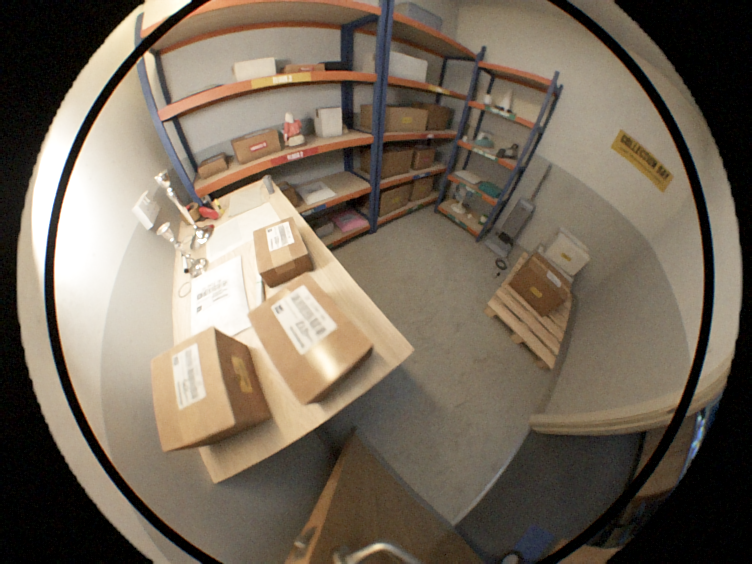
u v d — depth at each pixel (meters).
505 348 1.235
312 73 0.576
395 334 0.379
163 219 0.438
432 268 1.669
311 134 1.115
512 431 0.863
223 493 0.151
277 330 0.276
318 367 0.249
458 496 0.638
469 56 0.935
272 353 0.253
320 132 1.001
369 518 0.206
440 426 0.921
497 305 1.340
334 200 1.287
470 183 1.689
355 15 0.469
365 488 0.322
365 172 1.602
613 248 0.964
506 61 0.837
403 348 0.362
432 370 1.140
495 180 1.713
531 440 0.802
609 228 0.940
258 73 0.495
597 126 0.633
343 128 1.093
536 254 1.324
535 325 1.239
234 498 0.160
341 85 0.973
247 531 0.111
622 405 0.342
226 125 0.737
